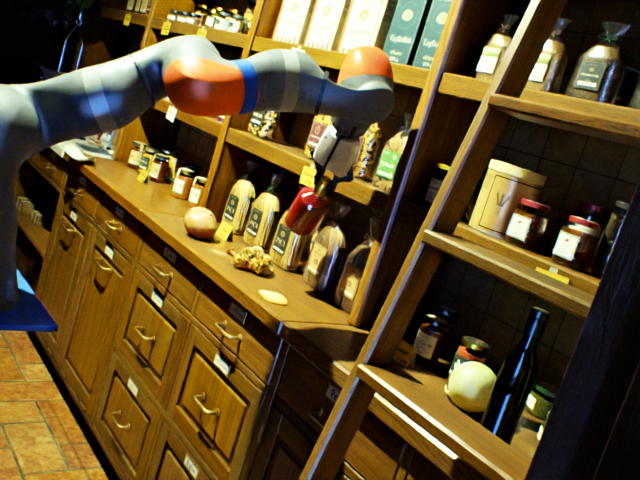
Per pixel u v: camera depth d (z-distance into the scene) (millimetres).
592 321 459
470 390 1324
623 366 439
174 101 1369
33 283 3344
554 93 1452
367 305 1700
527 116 1053
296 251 2036
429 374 1524
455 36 1595
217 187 2375
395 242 1690
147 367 2127
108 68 1361
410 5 1797
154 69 1405
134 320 2239
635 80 1444
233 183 2409
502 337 1671
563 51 1437
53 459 2294
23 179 3694
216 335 1833
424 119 1614
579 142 1584
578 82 1375
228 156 2363
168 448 1964
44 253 3045
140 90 1387
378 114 1520
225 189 2397
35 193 3755
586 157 1565
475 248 1055
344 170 1671
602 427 444
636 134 895
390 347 1140
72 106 1341
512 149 1726
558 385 1540
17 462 2221
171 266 2086
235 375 1737
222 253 2008
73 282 2705
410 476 1252
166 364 2043
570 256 1327
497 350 1677
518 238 1429
